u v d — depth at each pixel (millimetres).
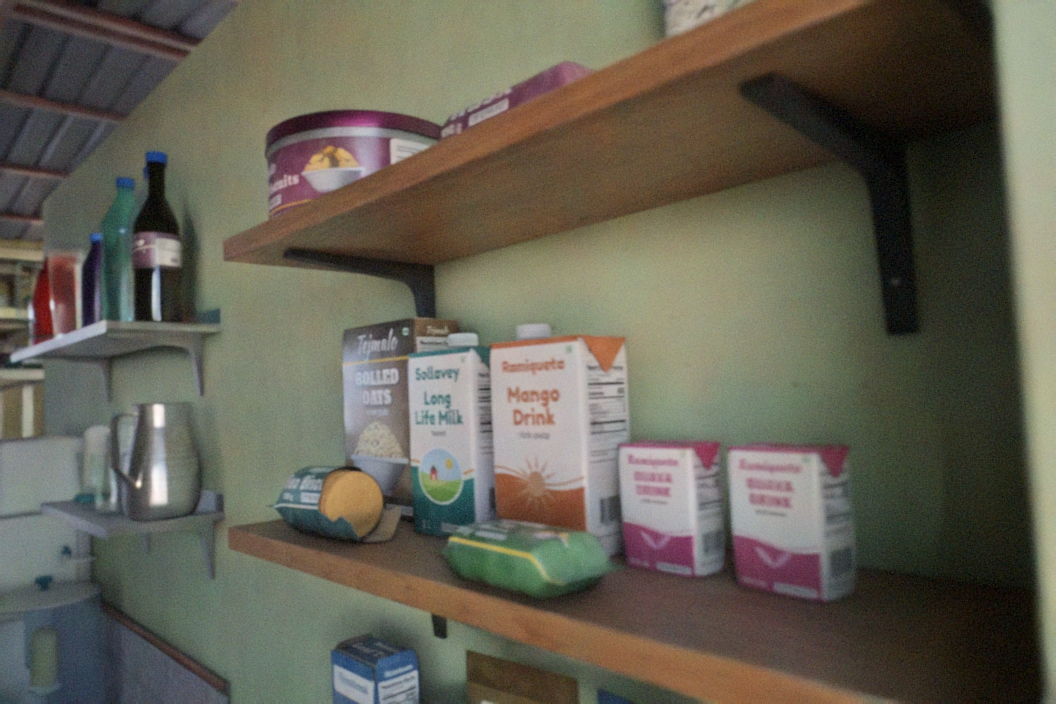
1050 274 208
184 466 1212
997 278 425
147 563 1542
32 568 1775
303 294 1046
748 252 540
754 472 433
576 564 438
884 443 469
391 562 545
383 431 748
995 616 369
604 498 532
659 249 598
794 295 514
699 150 457
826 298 497
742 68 340
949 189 443
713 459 480
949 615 373
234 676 1209
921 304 454
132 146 1645
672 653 347
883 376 470
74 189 2033
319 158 647
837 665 314
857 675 303
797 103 363
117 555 1701
